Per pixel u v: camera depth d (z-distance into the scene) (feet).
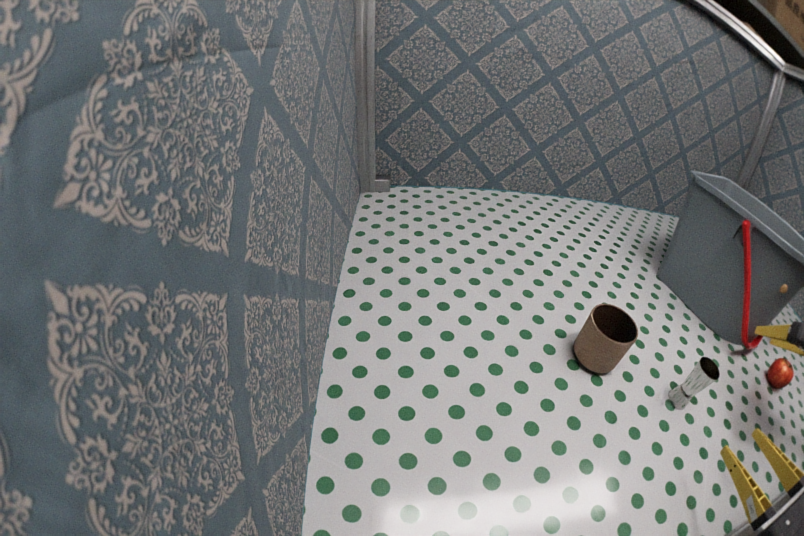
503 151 2.571
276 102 0.728
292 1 0.641
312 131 1.111
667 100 2.061
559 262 2.087
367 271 1.903
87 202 0.215
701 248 1.626
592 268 2.070
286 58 0.724
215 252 0.533
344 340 1.526
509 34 1.823
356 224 2.286
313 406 1.228
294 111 0.881
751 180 2.390
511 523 0.961
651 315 1.764
